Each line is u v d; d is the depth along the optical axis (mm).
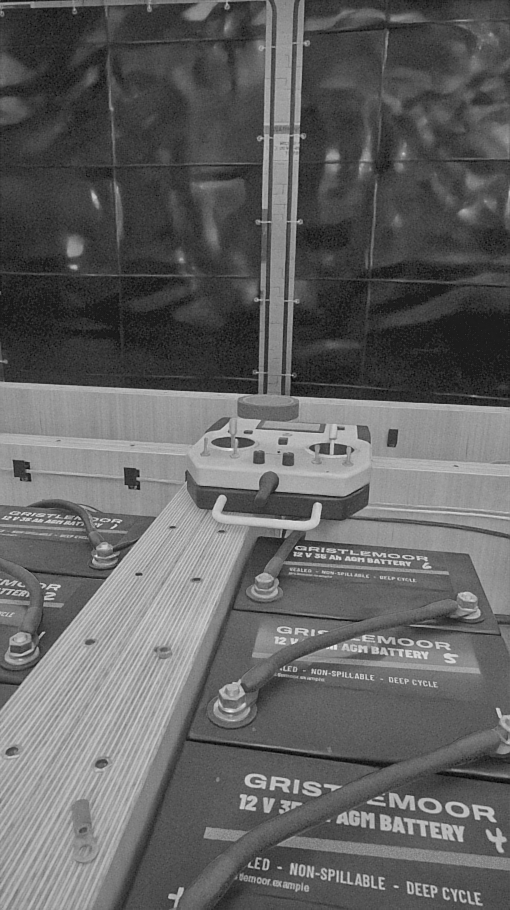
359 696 356
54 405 1155
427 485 721
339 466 569
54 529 574
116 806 257
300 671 377
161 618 397
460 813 279
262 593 459
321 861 255
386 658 391
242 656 391
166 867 251
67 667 346
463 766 307
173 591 431
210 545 505
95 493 790
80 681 334
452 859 257
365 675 374
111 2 4213
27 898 219
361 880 247
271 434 677
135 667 347
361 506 582
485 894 243
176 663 352
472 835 268
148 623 391
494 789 293
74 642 369
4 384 1180
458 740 305
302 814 259
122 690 328
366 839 265
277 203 4428
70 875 227
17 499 810
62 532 568
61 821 249
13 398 1163
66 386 1174
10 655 377
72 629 383
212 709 340
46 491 800
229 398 1100
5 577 483
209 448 618
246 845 247
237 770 301
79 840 239
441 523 726
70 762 279
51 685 331
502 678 375
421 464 736
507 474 705
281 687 362
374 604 456
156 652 365
